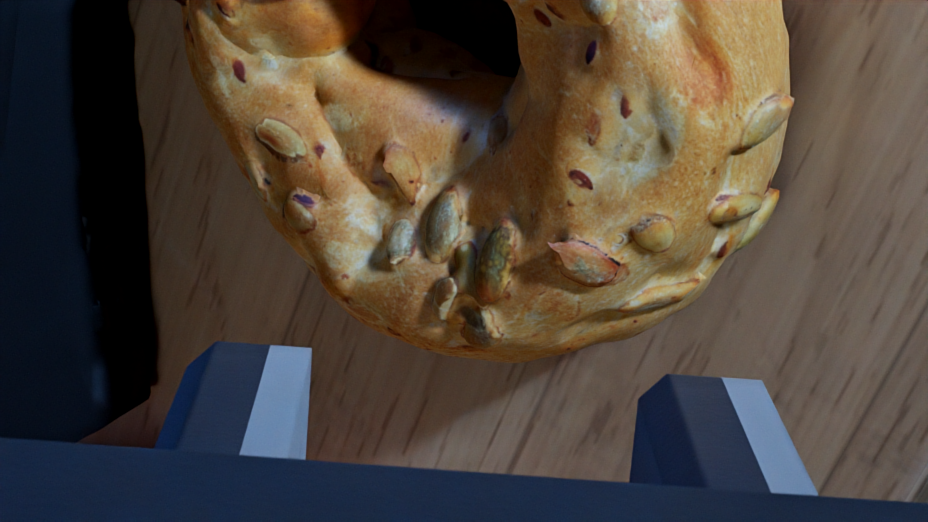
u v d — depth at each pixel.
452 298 0.322
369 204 0.332
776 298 0.333
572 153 0.305
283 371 0.175
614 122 0.301
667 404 0.176
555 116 0.305
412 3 0.348
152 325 0.401
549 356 0.330
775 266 0.331
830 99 0.317
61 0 0.364
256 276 0.384
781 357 0.336
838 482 0.338
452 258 0.323
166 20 0.375
